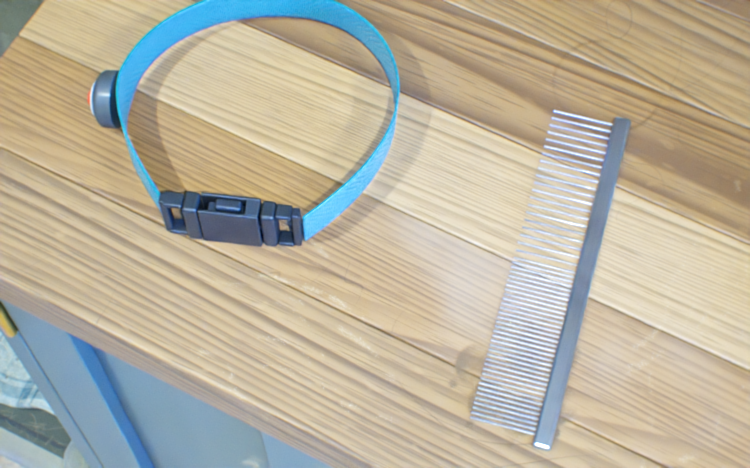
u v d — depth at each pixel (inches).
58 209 28.72
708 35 30.27
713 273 27.83
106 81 28.62
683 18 30.47
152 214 28.63
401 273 27.95
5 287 28.55
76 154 29.27
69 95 29.90
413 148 29.19
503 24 30.50
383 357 27.19
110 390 37.28
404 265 28.03
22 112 29.74
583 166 28.93
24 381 61.41
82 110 29.73
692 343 27.23
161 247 28.30
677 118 29.38
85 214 28.66
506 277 27.87
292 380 27.01
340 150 29.20
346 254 28.16
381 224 28.43
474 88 29.79
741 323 27.36
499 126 29.38
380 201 28.73
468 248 28.17
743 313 27.45
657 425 26.49
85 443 43.79
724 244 28.10
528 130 29.32
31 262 28.21
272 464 33.85
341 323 27.51
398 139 29.29
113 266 28.14
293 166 29.05
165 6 30.85
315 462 31.64
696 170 28.84
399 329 27.43
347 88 29.85
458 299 27.69
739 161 28.91
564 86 29.77
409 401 26.79
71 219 28.61
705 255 28.00
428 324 27.47
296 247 28.24
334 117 29.55
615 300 27.62
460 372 27.00
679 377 26.90
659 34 30.30
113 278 28.02
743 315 27.43
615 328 27.36
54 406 41.19
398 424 26.59
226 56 30.26
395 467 26.23
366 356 27.20
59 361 35.81
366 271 27.99
